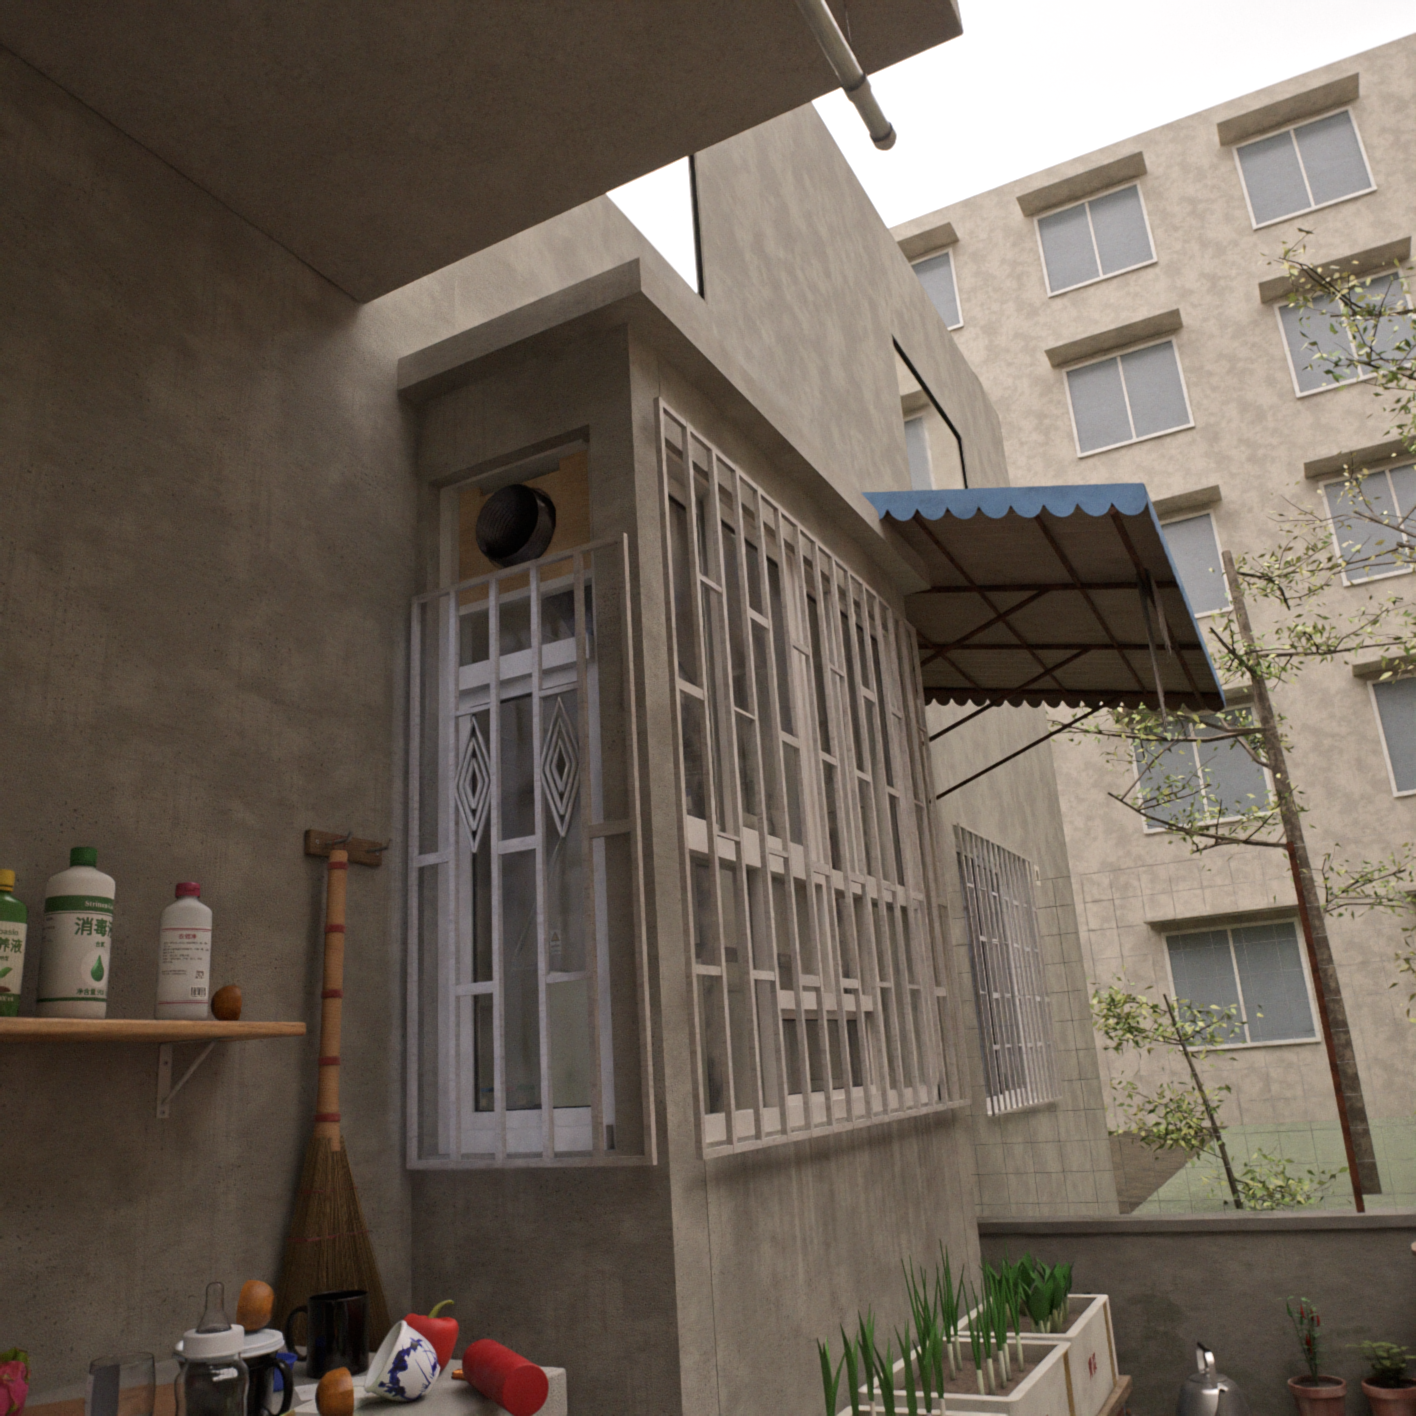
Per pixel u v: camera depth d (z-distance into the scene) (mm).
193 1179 1716
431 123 2007
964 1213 3122
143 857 1752
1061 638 4516
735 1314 1965
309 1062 1956
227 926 1864
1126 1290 3730
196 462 1990
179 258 2039
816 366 5250
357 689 2238
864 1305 2436
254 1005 1880
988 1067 5411
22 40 1776
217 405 2057
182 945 1632
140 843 1752
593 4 1799
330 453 2297
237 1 1745
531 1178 1991
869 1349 2073
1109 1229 3784
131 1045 1672
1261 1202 7914
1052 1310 2736
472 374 2484
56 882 1523
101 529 1796
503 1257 1980
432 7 1783
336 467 2305
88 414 1813
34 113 1819
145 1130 1664
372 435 2421
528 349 2412
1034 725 8119
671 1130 1901
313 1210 1825
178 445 1962
